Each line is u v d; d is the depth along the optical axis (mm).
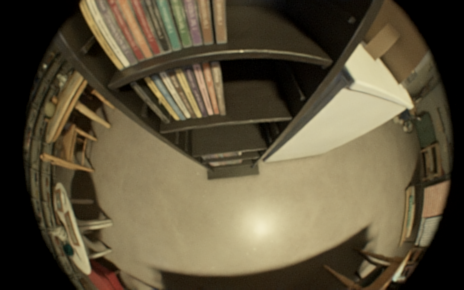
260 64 294
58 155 921
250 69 288
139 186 938
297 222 891
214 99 206
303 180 987
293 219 899
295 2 117
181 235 845
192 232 859
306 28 130
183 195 939
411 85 781
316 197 947
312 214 906
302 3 104
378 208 872
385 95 177
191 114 234
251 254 817
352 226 846
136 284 585
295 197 950
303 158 1038
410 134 1224
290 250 820
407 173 973
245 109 255
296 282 705
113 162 983
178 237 838
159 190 940
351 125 410
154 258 751
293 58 112
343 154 1054
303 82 188
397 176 971
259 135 481
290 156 908
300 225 883
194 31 89
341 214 893
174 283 680
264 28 120
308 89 179
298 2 111
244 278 742
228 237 858
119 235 773
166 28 77
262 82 276
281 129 322
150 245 790
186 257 787
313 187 971
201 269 759
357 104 255
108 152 1010
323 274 706
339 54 95
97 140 1037
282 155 824
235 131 484
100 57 69
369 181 972
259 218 905
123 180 941
